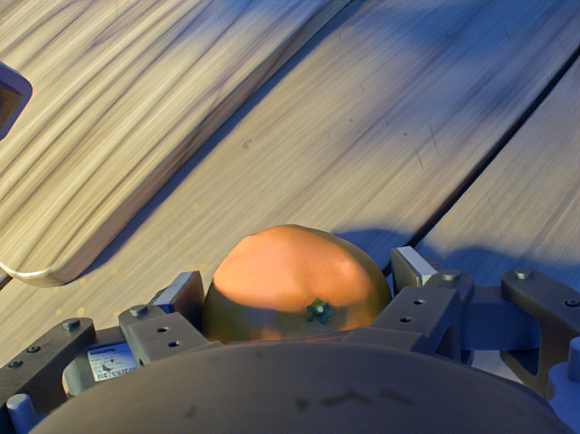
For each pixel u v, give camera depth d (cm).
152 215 21.0
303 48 24.9
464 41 24.2
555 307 8.7
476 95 22.4
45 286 19.4
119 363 11.1
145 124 21.2
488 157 22.2
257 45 22.8
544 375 8.9
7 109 10.6
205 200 21.1
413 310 8.6
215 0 24.9
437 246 19.1
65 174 20.4
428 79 23.1
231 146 22.3
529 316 10.4
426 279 12.3
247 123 22.8
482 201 19.8
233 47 22.9
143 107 21.7
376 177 20.8
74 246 18.6
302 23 23.4
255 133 22.5
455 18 25.1
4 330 19.0
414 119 22.0
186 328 9.0
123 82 22.6
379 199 20.3
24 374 8.4
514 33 24.2
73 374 10.8
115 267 20.0
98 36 24.6
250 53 22.6
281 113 22.9
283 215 20.4
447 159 20.9
